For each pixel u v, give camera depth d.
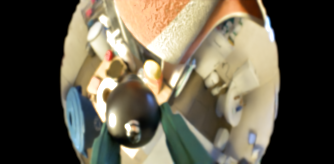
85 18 0.740
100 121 0.727
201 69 1.320
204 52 1.064
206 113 1.308
